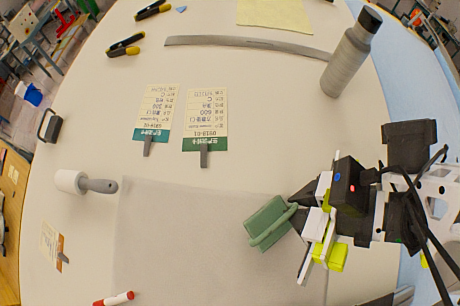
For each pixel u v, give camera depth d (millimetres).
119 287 252
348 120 373
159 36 483
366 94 403
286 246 286
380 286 233
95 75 444
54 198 309
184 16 516
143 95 404
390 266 245
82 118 390
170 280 266
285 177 332
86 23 2098
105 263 269
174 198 319
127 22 535
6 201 326
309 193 246
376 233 136
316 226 192
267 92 399
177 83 411
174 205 315
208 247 289
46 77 1711
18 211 322
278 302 249
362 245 149
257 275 270
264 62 431
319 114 379
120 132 371
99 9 2227
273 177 333
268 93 398
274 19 498
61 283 232
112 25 542
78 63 479
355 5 600
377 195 152
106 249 280
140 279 263
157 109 387
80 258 265
